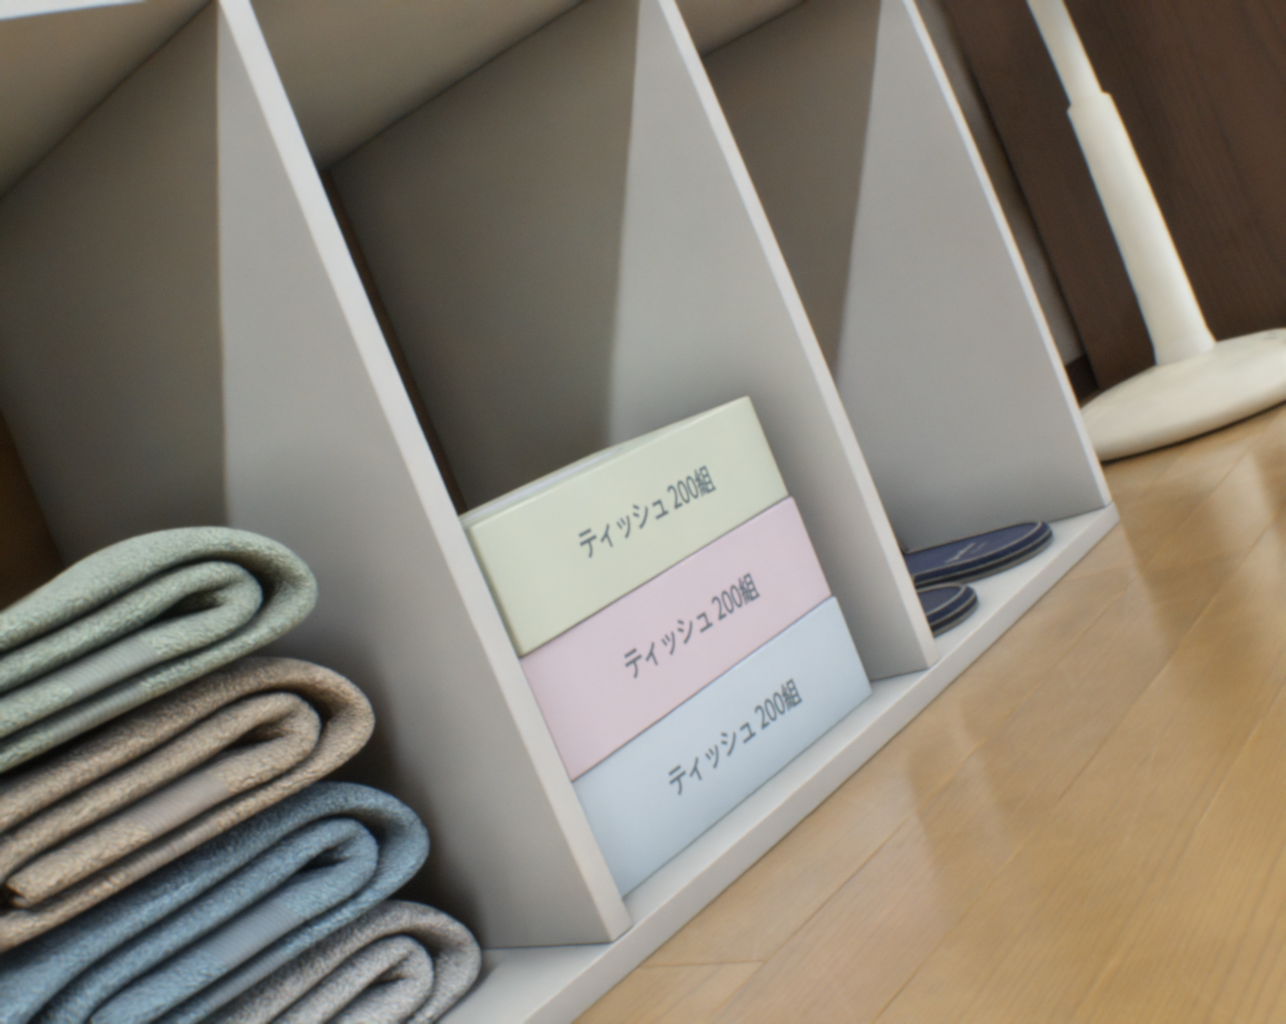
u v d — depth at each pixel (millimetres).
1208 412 1194
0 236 709
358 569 615
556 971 588
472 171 892
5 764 479
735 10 982
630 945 600
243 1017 523
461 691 600
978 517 1088
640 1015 551
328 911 557
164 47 590
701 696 710
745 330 812
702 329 829
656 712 684
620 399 879
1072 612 857
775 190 1103
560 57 827
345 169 955
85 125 638
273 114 569
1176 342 1308
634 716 673
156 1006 488
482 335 929
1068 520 1035
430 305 947
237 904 530
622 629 681
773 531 782
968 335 1047
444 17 730
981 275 1026
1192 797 533
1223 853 477
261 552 564
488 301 917
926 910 540
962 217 1020
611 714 663
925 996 473
